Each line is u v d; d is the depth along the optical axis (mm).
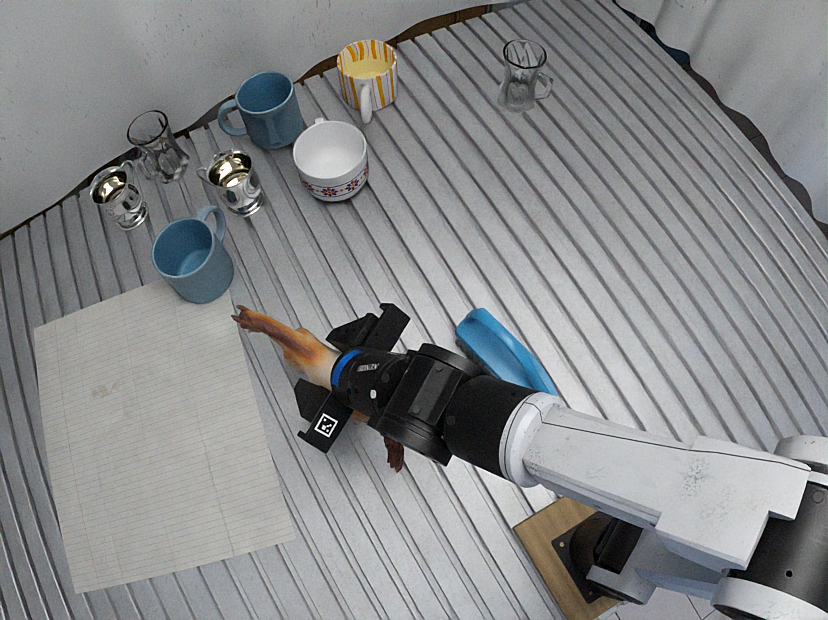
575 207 776
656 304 717
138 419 659
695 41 868
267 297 721
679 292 724
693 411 663
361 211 768
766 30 692
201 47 737
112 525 607
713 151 816
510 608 581
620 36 913
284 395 673
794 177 798
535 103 844
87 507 614
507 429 304
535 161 815
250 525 614
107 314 712
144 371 682
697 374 681
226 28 727
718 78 850
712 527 217
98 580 580
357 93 798
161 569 590
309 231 771
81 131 727
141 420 658
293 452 650
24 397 675
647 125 835
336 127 747
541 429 306
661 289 730
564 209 770
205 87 803
